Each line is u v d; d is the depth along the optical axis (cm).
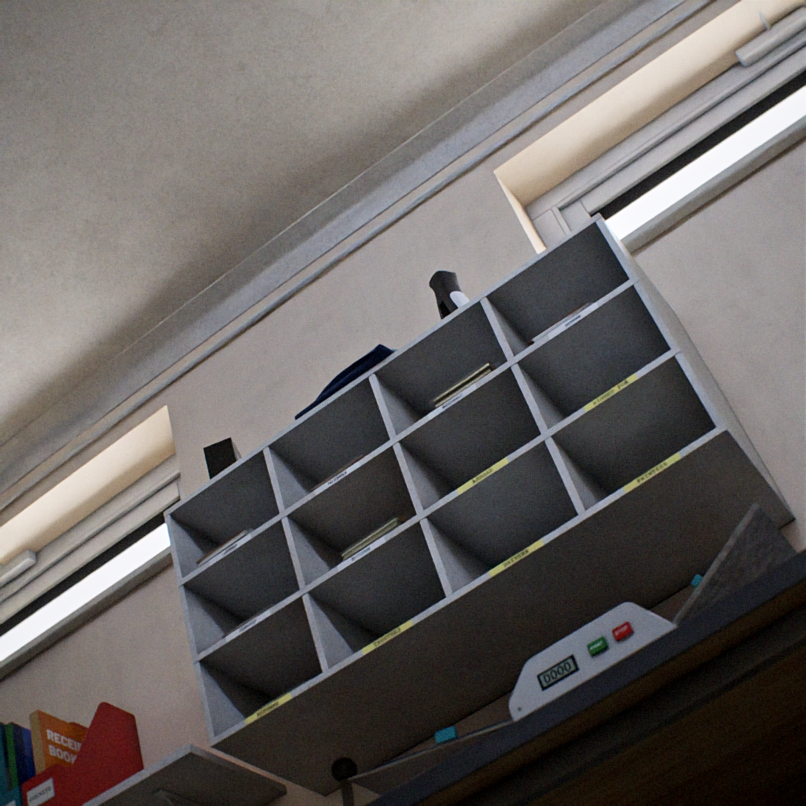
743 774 144.2
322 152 278.3
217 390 287.7
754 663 118.5
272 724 198.1
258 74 260.2
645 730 121.6
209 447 236.0
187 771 210.3
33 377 301.2
